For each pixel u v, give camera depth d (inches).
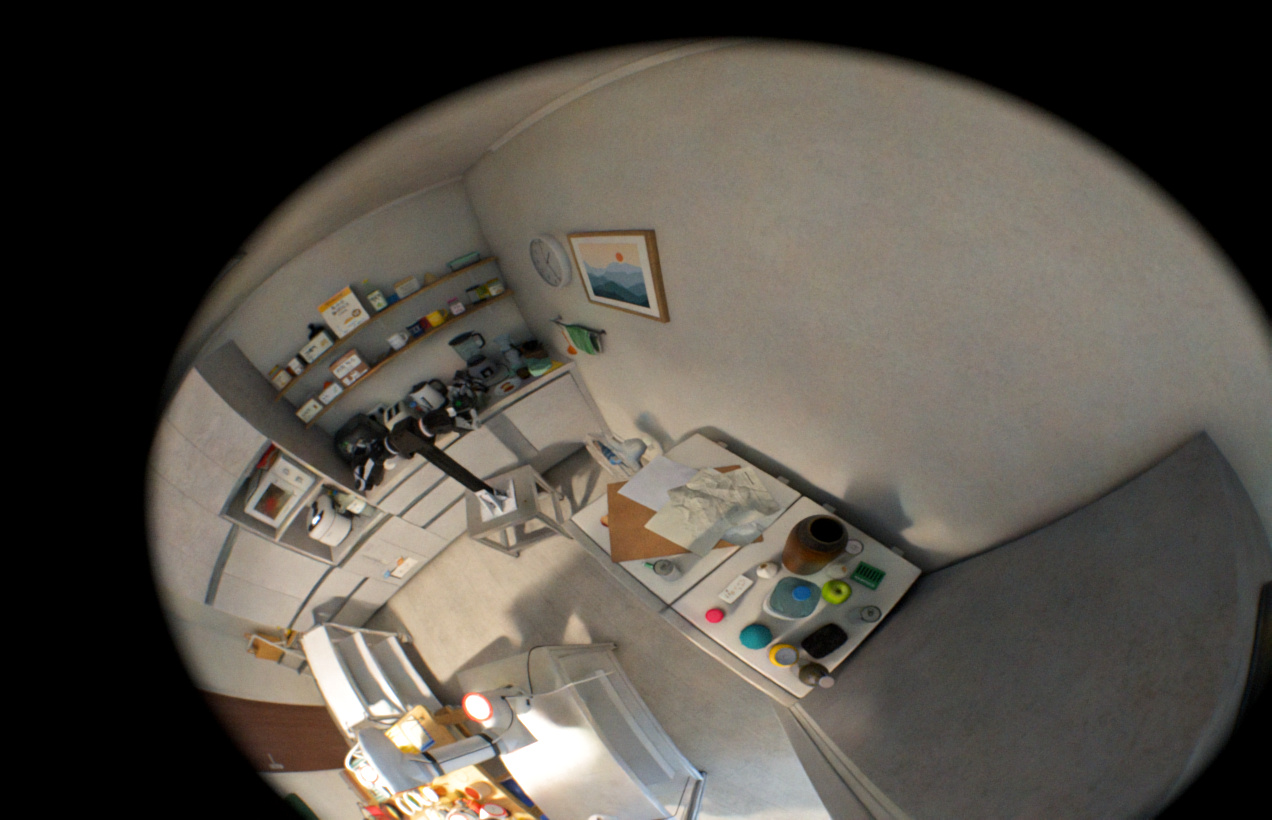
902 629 28.89
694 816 28.32
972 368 16.87
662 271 26.35
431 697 45.92
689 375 40.82
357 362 34.93
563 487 84.80
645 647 63.14
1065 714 5.90
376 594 57.59
